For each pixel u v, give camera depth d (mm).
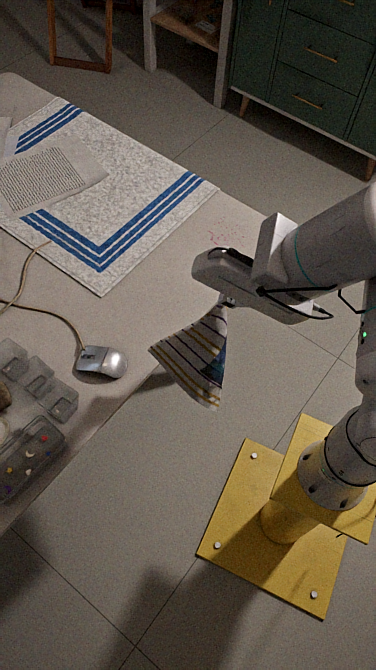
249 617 1456
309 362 1906
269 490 1636
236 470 1665
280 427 1764
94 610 1446
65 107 1421
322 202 2359
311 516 1067
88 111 2627
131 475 1652
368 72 2041
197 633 1429
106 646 1402
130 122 2597
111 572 1500
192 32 2518
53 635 1410
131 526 1570
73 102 2660
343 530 1055
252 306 780
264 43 2240
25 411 951
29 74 2770
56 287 1104
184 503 1614
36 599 1454
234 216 1241
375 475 900
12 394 967
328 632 1446
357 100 2150
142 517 1585
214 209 1250
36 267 1130
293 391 1840
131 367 1010
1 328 1043
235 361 1893
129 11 3163
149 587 1484
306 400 1823
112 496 1614
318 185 2418
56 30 3011
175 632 1428
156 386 1824
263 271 625
